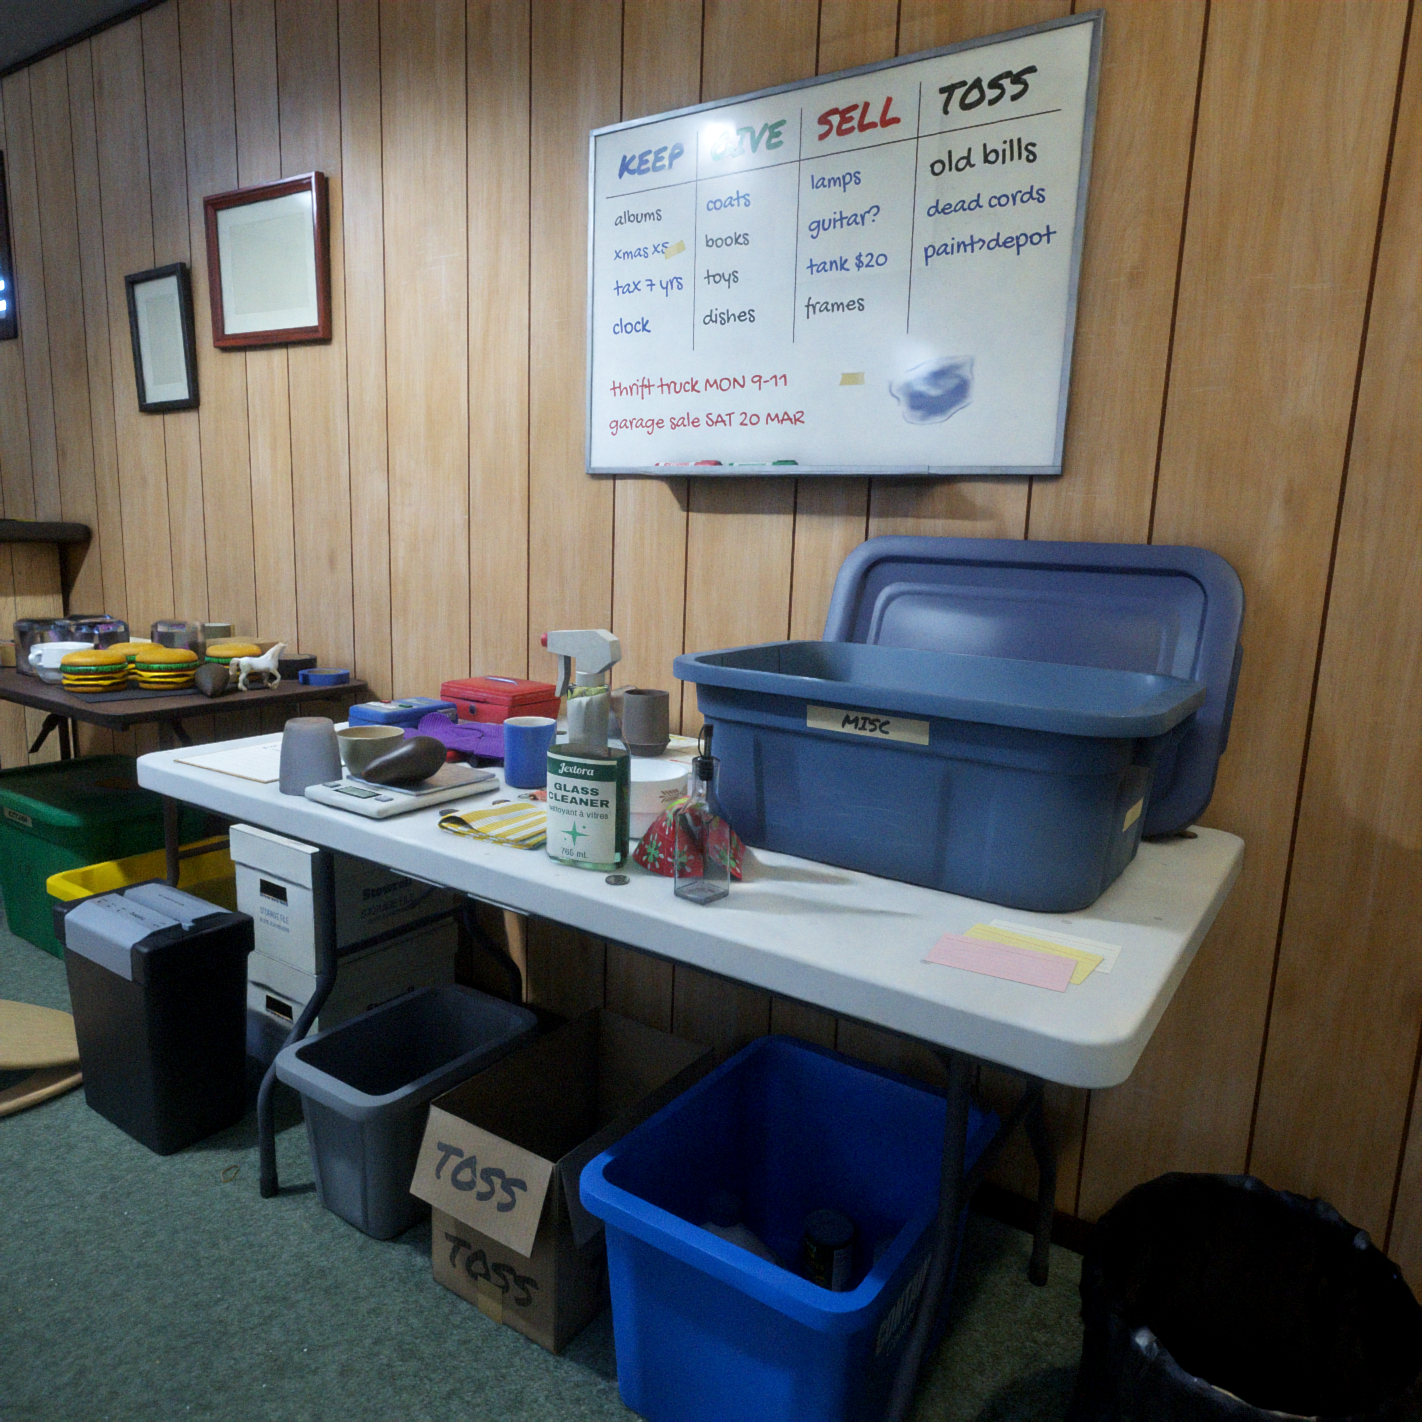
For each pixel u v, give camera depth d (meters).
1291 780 1.405
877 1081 1.542
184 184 2.662
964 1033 0.876
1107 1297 0.970
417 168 2.186
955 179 1.546
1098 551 1.481
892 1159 1.536
